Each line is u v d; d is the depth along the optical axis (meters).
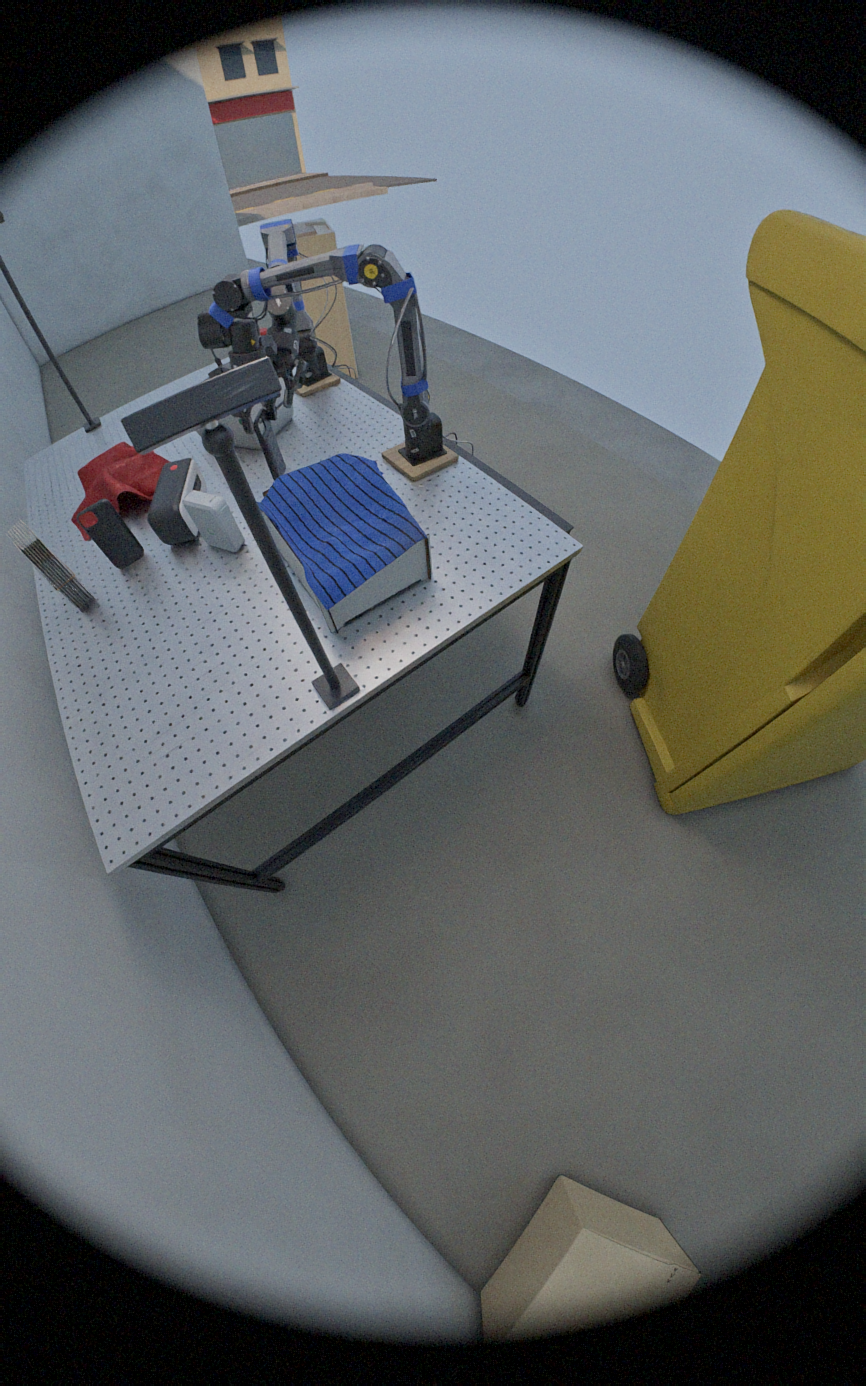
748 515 0.811
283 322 0.831
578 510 1.964
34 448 2.131
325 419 1.132
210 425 0.317
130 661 0.757
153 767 0.653
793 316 0.557
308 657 0.747
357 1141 0.881
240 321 0.731
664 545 1.844
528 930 1.142
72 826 0.834
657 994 1.035
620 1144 0.850
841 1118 0.790
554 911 1.164
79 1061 0.463
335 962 1.113
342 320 2.359
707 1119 0.856
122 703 0.713
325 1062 0.983
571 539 0.868
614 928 1.131
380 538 0.727
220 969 1.013
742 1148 0.801
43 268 3.015
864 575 0.554
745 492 0.806
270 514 0.767
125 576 0.868
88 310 3.587
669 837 1.247
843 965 1.007
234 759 0.658
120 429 1.208
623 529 1.897
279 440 1.091
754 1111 0.847
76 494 1.045
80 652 0.772
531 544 0.863
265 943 1.137
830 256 0.439
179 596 0.830
